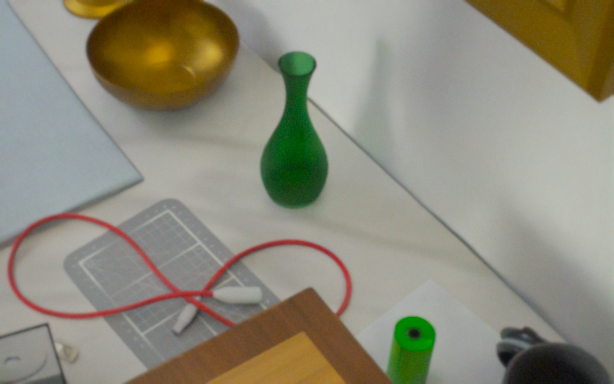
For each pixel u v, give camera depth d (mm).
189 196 968
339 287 901
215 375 698
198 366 703
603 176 741
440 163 919
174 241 927
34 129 1016
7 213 937
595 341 839
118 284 893
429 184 950
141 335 857
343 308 879
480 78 813
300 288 899
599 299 810
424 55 863
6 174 974
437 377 839
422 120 912
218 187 977
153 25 1095
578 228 793
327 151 1012
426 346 788
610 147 720
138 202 961
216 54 1077
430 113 896
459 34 810
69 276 897
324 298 892
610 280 787
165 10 1091
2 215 935
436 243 937
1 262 908
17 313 871
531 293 889
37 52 1099
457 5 795
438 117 889
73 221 943
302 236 939
